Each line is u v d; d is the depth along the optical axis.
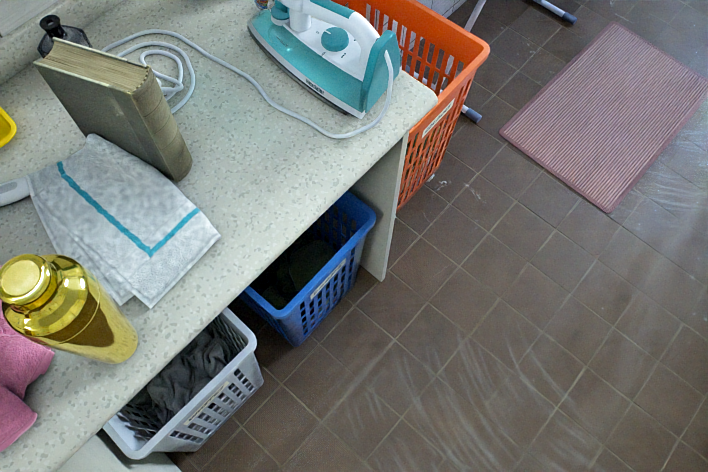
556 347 1.606
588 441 1.496
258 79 0.893
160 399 1.309
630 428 1.512
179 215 0.767
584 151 1.890
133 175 0.782
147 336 0.713
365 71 0.786
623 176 1.850
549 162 1.869
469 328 1.628
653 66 2.058
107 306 0.581
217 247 0.767
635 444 1.494
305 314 1.391
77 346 0.566
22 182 0.778
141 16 0.949
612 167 1.864
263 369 1.569
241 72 0.891
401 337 1.614
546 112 1.958
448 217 1.781
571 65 2.053
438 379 1.564
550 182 1.842
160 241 0.752
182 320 0.723
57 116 0.858
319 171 0.821
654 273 1.708
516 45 2.096
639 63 2.063
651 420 1.521
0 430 0.620
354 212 1.336
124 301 0.726
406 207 1.795
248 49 0.919
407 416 1.521
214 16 0.951
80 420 0.667
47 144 0.836
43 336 0.518
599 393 1.551
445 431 1.504
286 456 1.473
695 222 1.786
